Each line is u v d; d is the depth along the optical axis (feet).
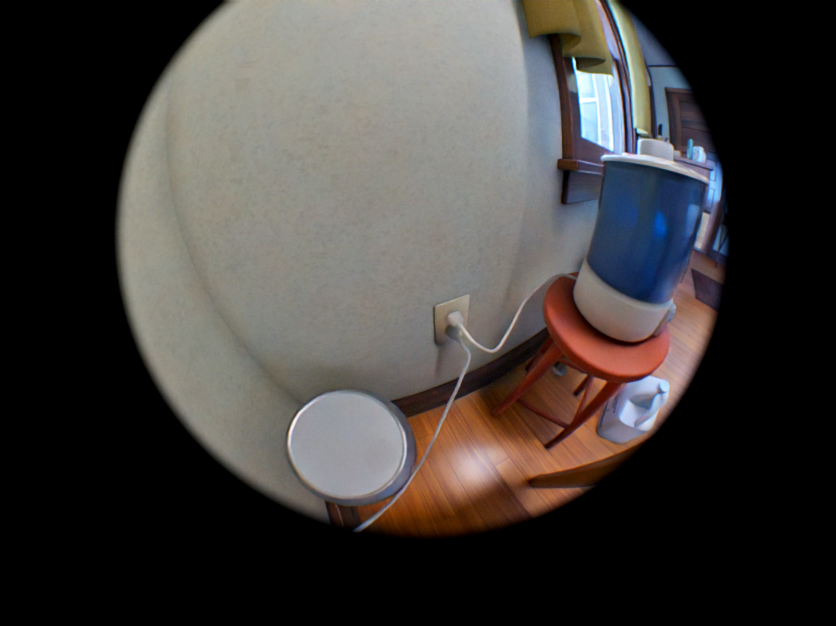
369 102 0.583
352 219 0.710
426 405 1.415
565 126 0.912
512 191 0.947
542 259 1.274
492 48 0.632
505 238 1.037
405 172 0.724
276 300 0.684
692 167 0.817
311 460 0.352
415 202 0.780
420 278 0.914
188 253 0.441
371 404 0.707
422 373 1.235
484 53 0.634
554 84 0.822
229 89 0.341
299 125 0.522
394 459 0.433
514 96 0.765
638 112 1.228
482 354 1.448
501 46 0.639
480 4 0.503
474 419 1.271
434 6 0.468
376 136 0.639
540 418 1.091
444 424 1.260
